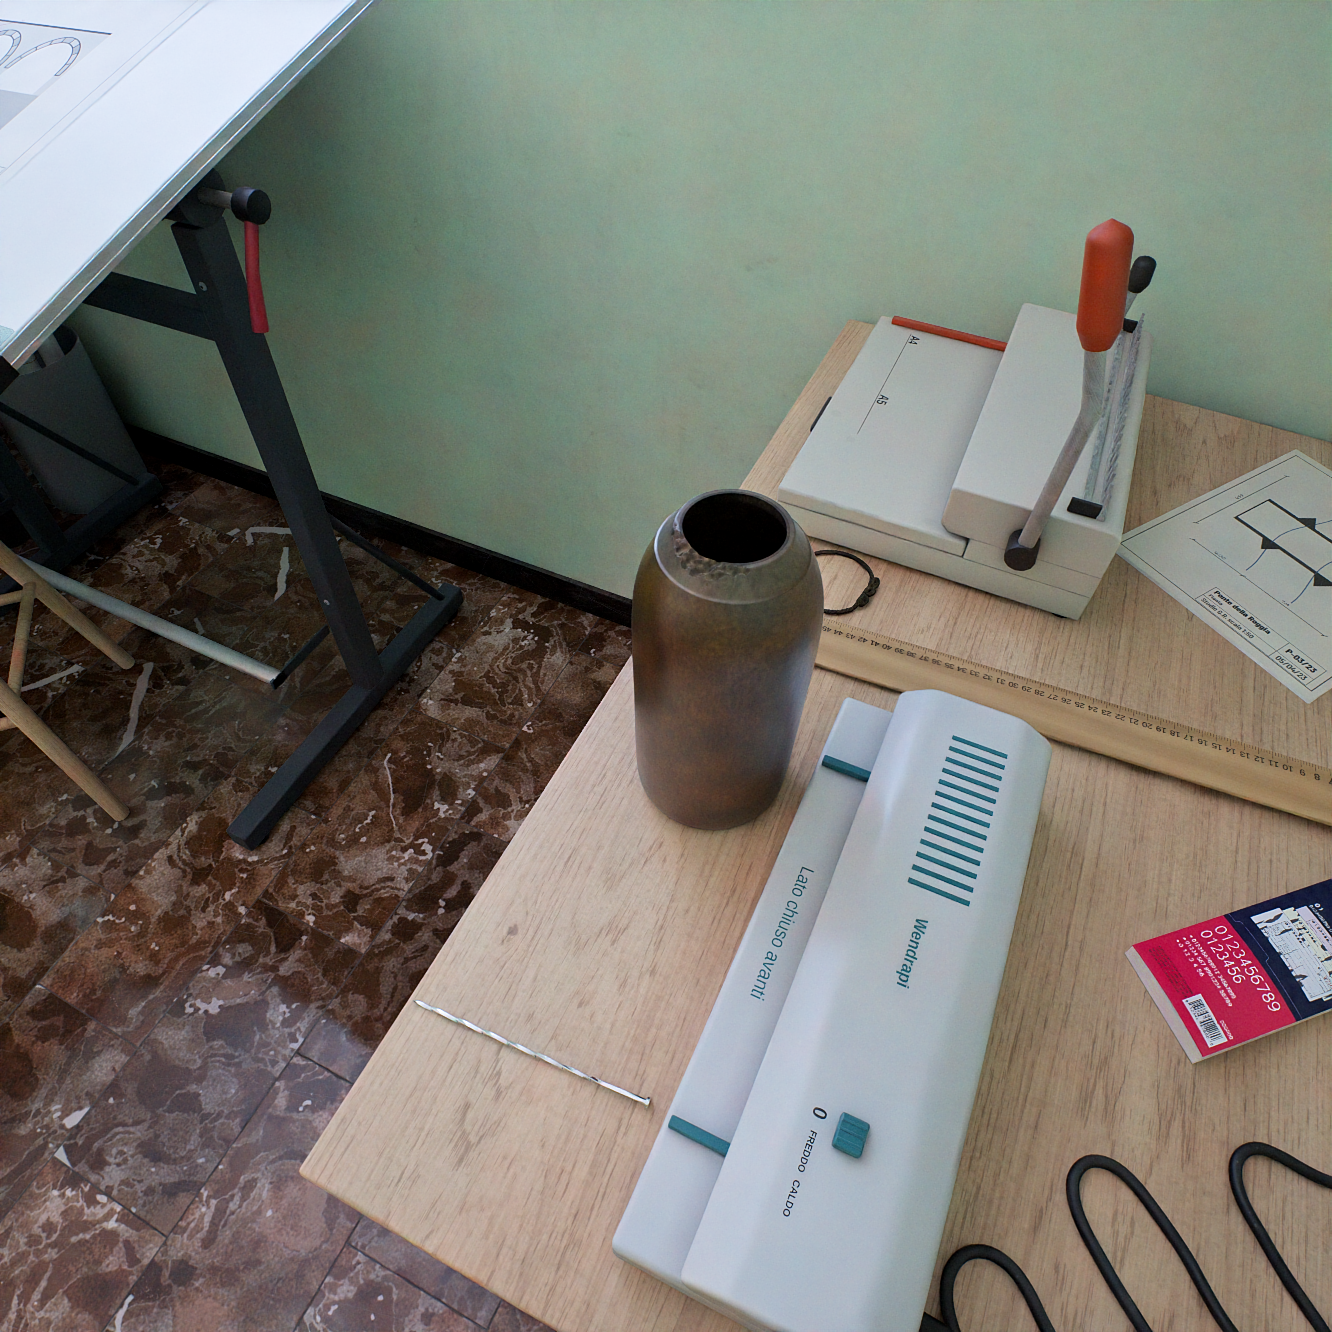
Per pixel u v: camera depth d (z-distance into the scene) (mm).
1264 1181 454
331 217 1297
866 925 471
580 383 1319
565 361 1301
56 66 932
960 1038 437
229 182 1333
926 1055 427
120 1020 1189
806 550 451
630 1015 511
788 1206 384
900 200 940
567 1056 496
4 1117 1104
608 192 1081
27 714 1216
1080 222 879
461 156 1132
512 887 562
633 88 977
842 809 562
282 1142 1096
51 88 910
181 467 1982
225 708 1541
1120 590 745
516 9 968
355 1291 995
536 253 1189
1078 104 808
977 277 962
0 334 730
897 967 456
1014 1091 485
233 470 1896
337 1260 1015
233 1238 1026
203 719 1525
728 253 1070
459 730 1518
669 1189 422
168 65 904
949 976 453
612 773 619
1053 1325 414
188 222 887
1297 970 513
